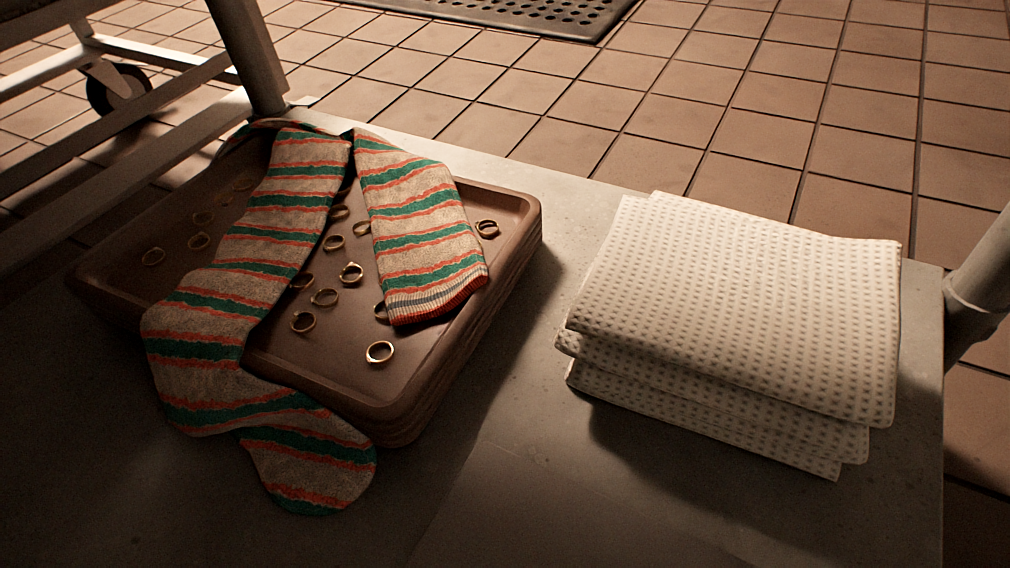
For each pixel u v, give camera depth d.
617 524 0.345
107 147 1.093
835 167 0.900
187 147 0.771
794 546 0.332
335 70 1.262
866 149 0.928
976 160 0.889
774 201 0.852
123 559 0.352
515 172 0.610
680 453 0.376
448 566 0.335
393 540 0.349
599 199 0.569
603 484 0.365
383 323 0.430
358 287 0.458
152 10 1.608
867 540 0.332
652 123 1.025
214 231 0.521
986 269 0.420
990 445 0.569
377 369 0.400
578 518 0.350
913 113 0.992
